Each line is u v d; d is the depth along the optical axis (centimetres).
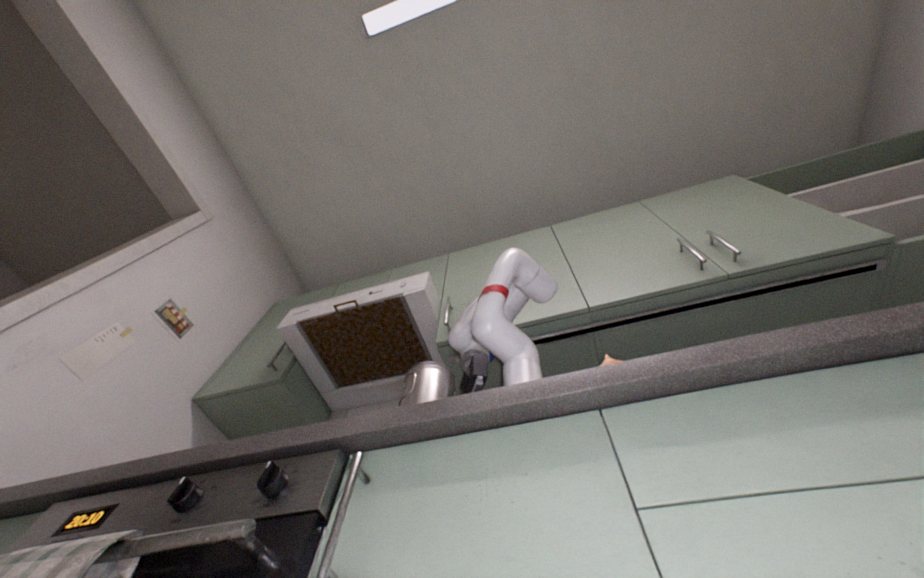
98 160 199.8
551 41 164.9
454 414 55.9
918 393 42.6
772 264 105.3
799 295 109.6
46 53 176.4
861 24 158.3
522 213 204.2
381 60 171.2
